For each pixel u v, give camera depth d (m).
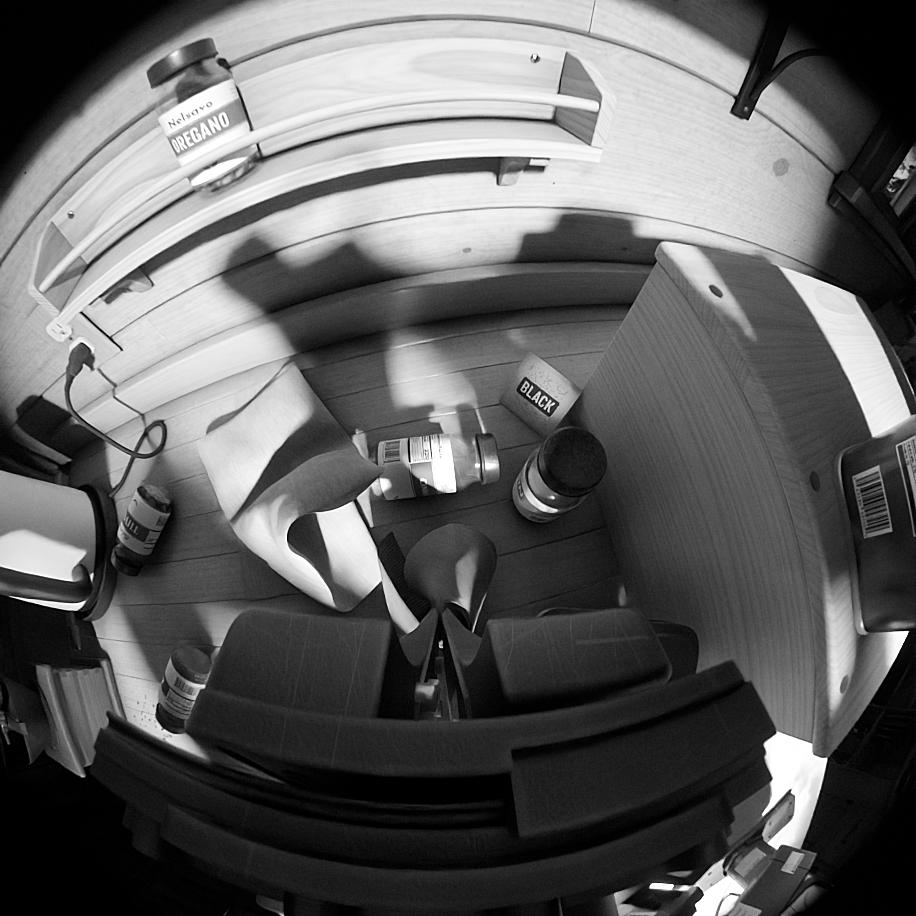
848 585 0.065
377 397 0.297
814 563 0.072
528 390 0.272
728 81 0.072
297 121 0.085
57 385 0.185
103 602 0.206
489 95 0.093
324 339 0.305
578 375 0.308
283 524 0.167
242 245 0.189
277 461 0.263
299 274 0.240
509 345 0.317
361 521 0.247
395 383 0.302
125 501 0.258
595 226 0.250
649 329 0.152
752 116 0.095
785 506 0.090
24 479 0.129
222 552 0.248
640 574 0.217
